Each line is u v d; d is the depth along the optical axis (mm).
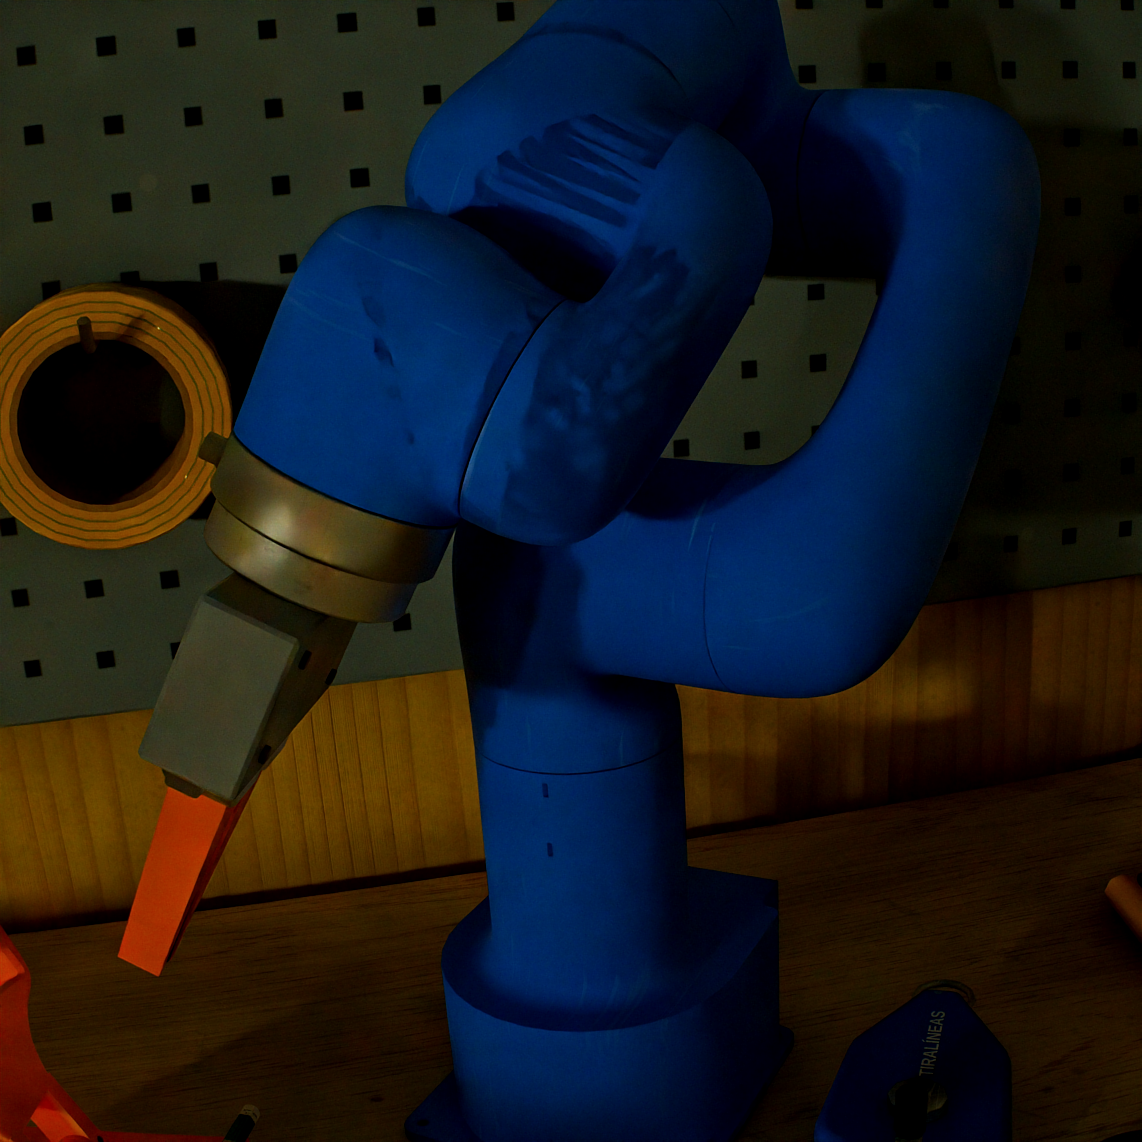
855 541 501
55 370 737
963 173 567
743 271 501
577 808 574
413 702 851
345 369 453
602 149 500
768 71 613
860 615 503
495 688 570
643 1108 593
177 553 777
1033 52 797
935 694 921
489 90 514
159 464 762
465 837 881
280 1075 685
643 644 533
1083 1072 645
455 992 610
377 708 847
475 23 733
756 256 511
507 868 595
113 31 697
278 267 747
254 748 455
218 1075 686
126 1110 660
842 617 501
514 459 449
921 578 522
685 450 819
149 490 706
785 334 813
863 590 502
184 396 698
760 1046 650
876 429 514
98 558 768
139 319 684
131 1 695
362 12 720
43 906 838
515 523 464
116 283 719
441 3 727
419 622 815
